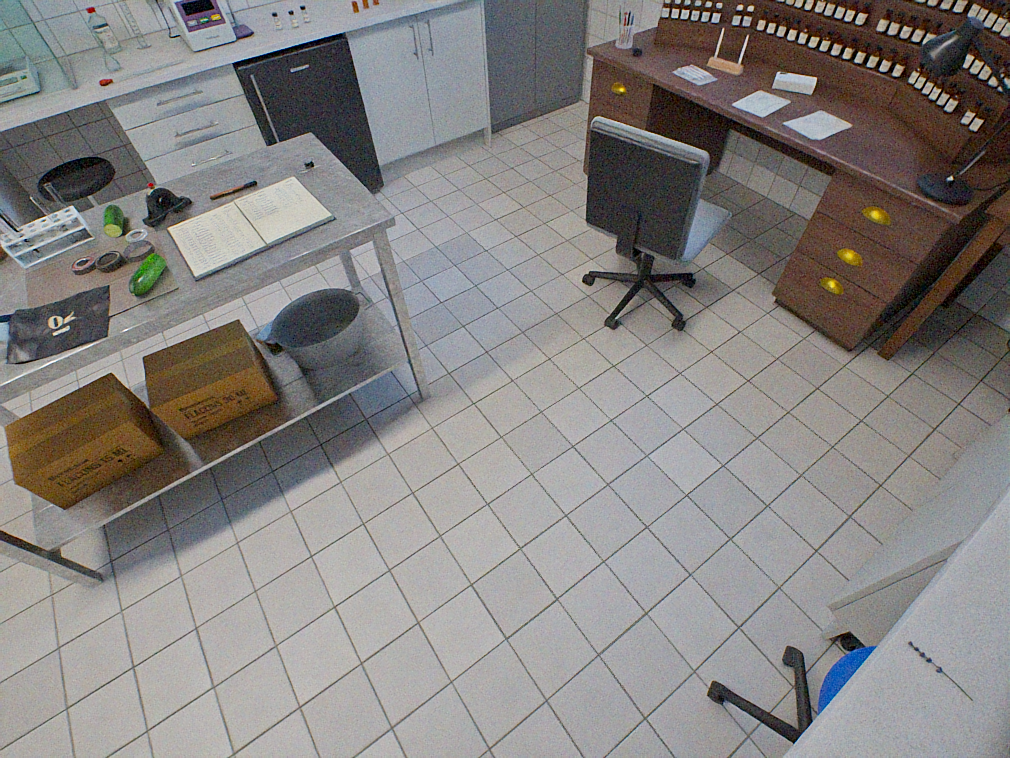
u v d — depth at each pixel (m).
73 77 2.020
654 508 1.729
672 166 1.534
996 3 1.620
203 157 2.340
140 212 1.413
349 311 1.957
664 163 1.545
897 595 1.131
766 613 1.507
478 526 1.711
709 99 2.012
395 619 1.535
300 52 2.261
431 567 1.630
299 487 1.822
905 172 1.645
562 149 3.257
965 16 1.708
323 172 1.506
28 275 1.251
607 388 2.052
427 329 2.292
